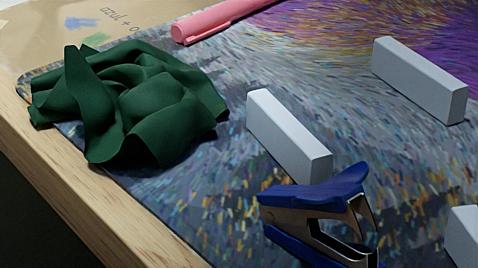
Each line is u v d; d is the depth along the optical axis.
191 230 0.361
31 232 1.061
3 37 0.558
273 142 0.399
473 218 0.317
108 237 0.378
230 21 0.540
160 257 0.351
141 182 0.396
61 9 0.591
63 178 0.410
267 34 0.524
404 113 0.428
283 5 0.561
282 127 0.389
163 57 0.476
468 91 0.408
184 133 0.403
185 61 0.501
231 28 0.536
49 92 0.453
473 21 0.515
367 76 0.466
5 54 0.535
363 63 0.480
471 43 0.490
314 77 0.471
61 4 0.599
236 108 0.448
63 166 0.418
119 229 0.370
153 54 0.465
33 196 1.040
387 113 0.430
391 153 0.398
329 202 0.306
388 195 0.369
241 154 0.409
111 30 0.554
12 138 0.463
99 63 0.463
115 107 0.451
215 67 0.491
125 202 0.388
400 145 0.403
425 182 0.375
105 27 0.559
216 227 0.361
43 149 0.434
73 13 0.583
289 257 0.339
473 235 0.308
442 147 0.398
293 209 0.333
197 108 0.412
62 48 0.536
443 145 0.399
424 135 0.409
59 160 0.423
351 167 0.325
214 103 0.447
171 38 0.531
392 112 0.430
